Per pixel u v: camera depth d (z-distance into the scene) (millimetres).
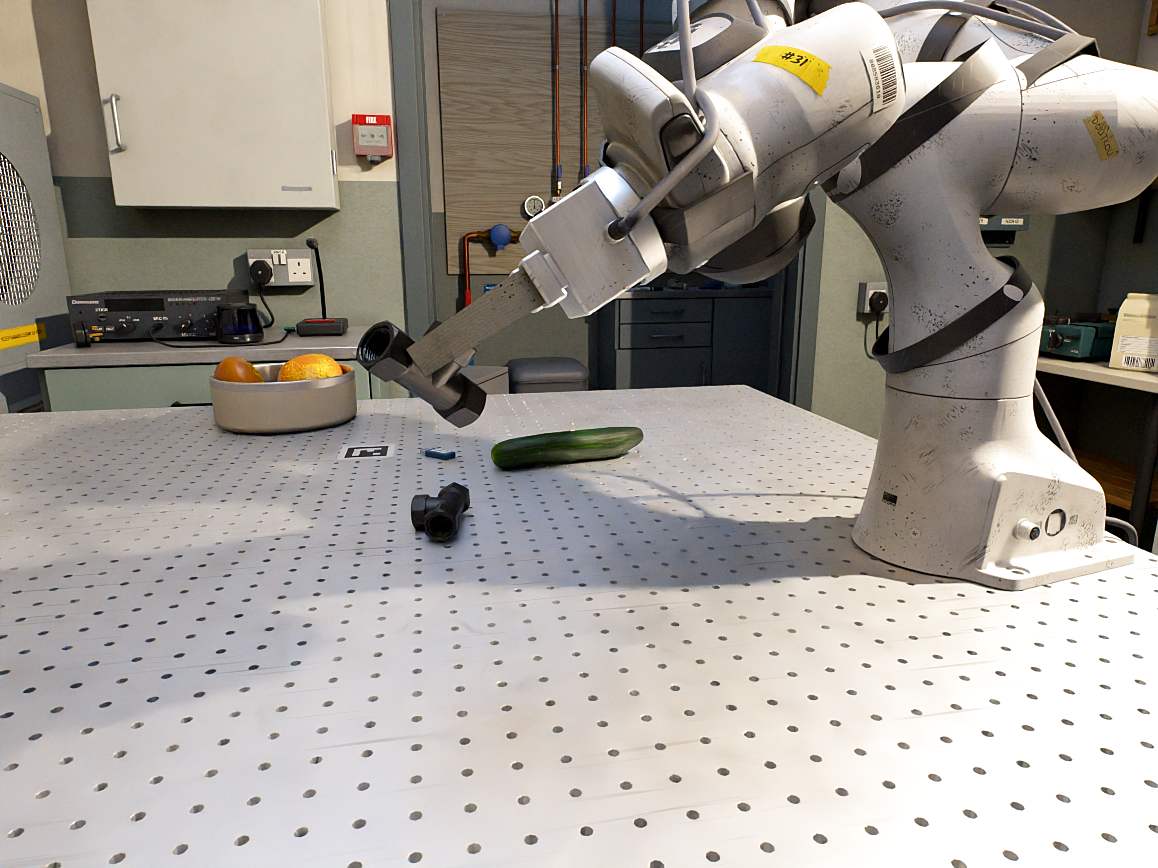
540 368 3270
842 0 740
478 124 3300
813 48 421
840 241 2143
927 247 565
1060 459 612
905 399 612
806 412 1211
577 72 3332
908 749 394
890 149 545
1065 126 529
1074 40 551
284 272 1827
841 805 354
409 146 1846
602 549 658
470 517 738
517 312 409
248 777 374
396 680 458
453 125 3280
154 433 1083
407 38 1789
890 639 505
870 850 328
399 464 922
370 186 1859
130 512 755
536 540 679
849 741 400
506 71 3273
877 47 423
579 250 416
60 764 387
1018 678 459
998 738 402
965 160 540
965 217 551
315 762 390
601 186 422
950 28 619
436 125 3283
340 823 344
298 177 1713
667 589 580
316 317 1905
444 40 3195
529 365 3290
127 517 741
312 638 508
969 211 552
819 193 2086
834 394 2254
